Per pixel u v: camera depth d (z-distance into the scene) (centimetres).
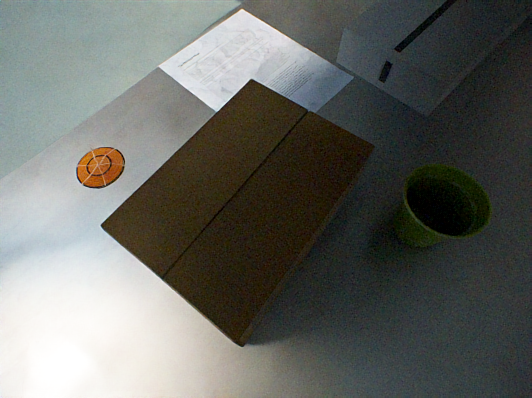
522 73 57.0
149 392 37.3
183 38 96.3
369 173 49.2
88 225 46.6
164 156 51.5
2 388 38.5
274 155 38.2
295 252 32.9
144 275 43.2
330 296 41.4
